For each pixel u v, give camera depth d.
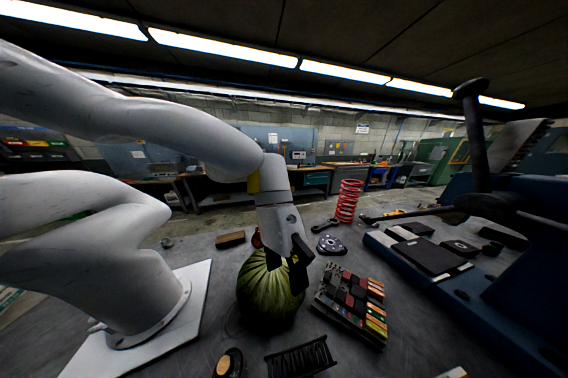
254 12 1.006
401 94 2.491
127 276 0.184
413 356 0.204
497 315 0.221
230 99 1.833
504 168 0.217
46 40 1.258
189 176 1.578
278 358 0.176
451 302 0.252
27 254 0.126
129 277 0.186
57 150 1.652
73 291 0.152
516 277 0.209
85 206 0.190
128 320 0.201
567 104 3.056
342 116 2.517
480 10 0.995
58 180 0.170
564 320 0.178
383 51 1.406
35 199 0.145
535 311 0.197
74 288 0.150
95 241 0.155
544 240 0.184
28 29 1.143
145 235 0.212
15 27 1.125
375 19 1.062
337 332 0.232
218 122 0.137
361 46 1.338
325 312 0.245
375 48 1.364
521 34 1.207
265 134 2.253
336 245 0.420
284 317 0.222
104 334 0.224
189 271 0.341
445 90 2.145
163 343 0.214
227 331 0.233
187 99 1.788
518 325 0.209
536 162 3.466
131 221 0.198
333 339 0.223
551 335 0.188
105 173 1.896
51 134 1.578
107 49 1.371
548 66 1.664
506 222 0.211
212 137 0.125
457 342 0.219
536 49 1.382
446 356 0.204
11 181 0.142
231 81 1.833
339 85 2.141
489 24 1.106
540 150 3.400
